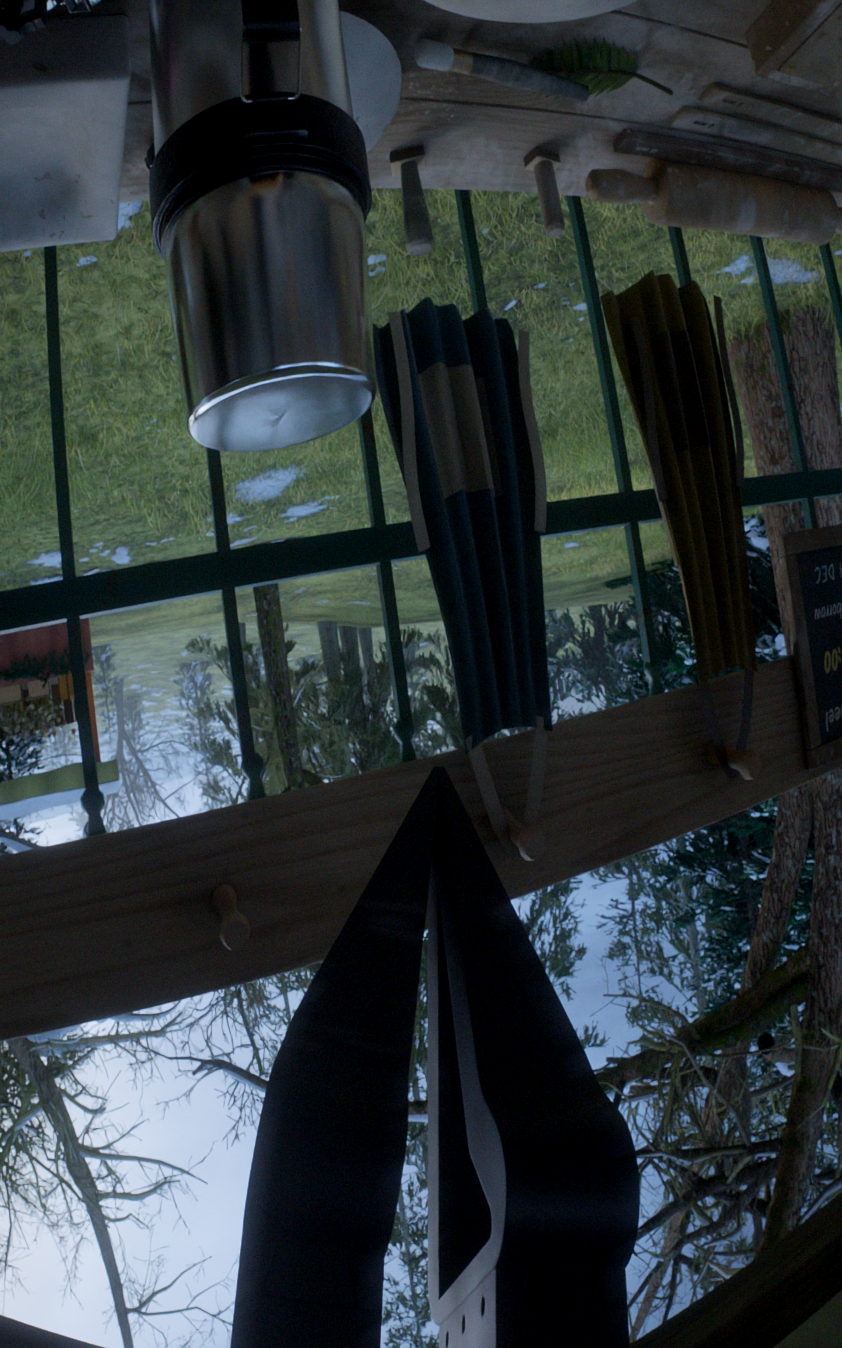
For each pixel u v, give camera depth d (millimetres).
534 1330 93
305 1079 103
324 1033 114
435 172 785
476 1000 123
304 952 698
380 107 596
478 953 129
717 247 3276
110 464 4173
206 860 678
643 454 6736
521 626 751
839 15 553
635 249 3199
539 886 781
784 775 902
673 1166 4445
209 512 5470
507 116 718
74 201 614
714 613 828
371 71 560
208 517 5646
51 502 4460
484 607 747
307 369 324
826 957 4159
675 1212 4387
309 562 899
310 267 326
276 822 701
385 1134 98
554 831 792
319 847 712
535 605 759
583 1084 115
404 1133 99
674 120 750
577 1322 95
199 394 331
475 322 771
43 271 2369
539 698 755
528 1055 117
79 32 480
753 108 737
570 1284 97
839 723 931
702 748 862
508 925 134
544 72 646
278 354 320
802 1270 859
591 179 788
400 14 569
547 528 1005
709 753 859
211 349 325
